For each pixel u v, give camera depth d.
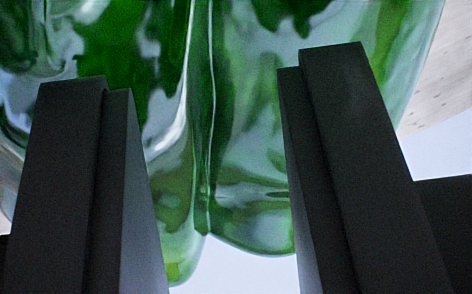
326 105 0.080
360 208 0.068
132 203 0.080
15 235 0.070
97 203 0.074
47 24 0.113
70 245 0.068
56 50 0.115
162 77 0.120
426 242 0.065
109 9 0.116
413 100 0.288
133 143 0.087
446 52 0.271
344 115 0.078
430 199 0.082
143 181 0.091
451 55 0.273
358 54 0.086
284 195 0.139
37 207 0.073
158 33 0.119
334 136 0.076
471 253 0.076
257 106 0.127
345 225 0.067
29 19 0.112
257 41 0.121
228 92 0.127
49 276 0.066
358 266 0.063
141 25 0.118
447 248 0.077
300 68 0.088
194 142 0.125
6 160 0.133
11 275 0.066
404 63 0.132
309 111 0.082
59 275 0.066
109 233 0.071
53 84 0.088
